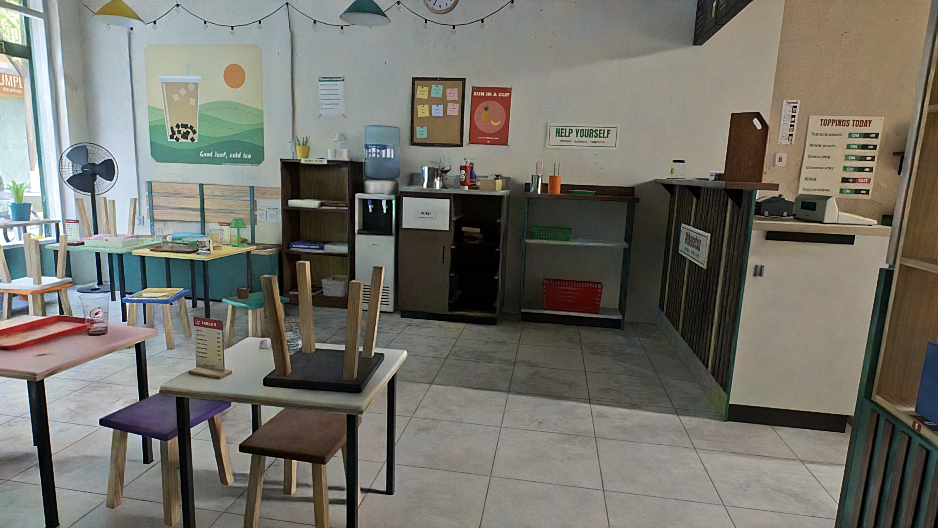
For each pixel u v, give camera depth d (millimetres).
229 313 3226
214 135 4508
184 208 4665
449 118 4155
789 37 3703
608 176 4048
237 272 4218
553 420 2464
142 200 4718
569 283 4228
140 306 4106
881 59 3634
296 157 4423
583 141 4024
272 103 4381
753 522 1781
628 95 3932
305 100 4332
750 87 3793
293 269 4434
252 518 1599
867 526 1375
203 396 1433
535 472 2030
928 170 1313
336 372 1518
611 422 2466
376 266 1624
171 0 4376
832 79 3701
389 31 4135
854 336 2363
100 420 1679
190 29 4391
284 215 4225
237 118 4450
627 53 3886
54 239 4541
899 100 3656
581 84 3972
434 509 1786
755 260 2378
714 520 1783
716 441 2324
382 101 4232
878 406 1384
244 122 4446
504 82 4058
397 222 4091
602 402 2681
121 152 4675
